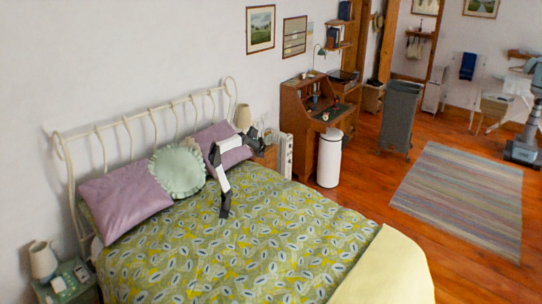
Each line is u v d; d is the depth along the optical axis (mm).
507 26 5624
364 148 5169
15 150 1989
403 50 8130
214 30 3037
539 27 5359
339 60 5297
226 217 2319
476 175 4599
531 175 4672
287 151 3881
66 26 2057
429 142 5440
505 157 4970
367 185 4284
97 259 2138
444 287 2941
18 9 1846
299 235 2207
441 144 5401
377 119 6197
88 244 2513
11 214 2050
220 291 1829
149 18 2492
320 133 4044
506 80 5375
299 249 2115
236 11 3207
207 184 2694
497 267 3169
